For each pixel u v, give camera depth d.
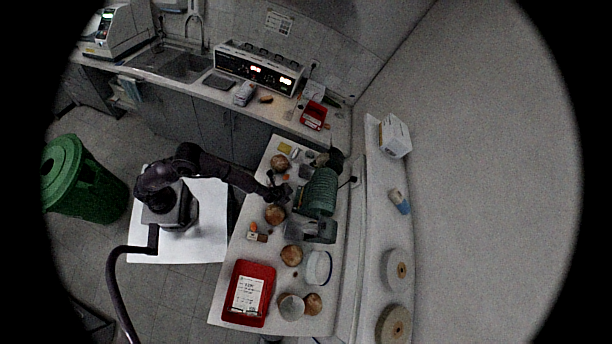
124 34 0.521
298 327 0.534
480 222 0.265
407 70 0.721
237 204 1.482
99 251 0.702
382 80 0.985
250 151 1.311
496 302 0.164
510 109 0.228
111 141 1.058
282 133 1.061
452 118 0.413
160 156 1.301
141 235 0.520
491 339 0.133
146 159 1.216
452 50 0.429
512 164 0.218
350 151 1.125
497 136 0.262
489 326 0.151
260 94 1.009
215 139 1.236
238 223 0.632
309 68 1.164
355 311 0.487
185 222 0.606
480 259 0.235
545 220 0.130
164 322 0.768
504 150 0.241
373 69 1.066
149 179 0.315
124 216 0.938
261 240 0.619
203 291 1.033
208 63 1.006
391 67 0.906
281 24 0.872
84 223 0.689
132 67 0.645
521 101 0.198
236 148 1.306
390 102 0.815
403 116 0.674
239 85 0.969
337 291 0.670
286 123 0.986
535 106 0.164
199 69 1.046
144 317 0.702
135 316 0.665
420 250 0.399
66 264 0.454
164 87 0.781
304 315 0.567
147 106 0.940
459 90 0.394
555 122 0.122
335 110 1.282
